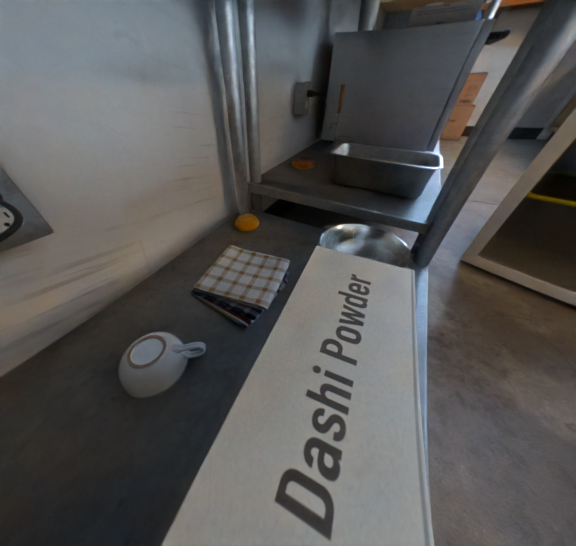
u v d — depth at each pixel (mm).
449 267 935
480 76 2322
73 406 336
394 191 716
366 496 92
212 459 99
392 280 186
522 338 696
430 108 964
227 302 451
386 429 109
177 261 583
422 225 605
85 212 429
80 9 361
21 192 321
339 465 99
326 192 738
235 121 602
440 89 924
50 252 404
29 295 400
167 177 556
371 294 174
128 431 313
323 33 1045
